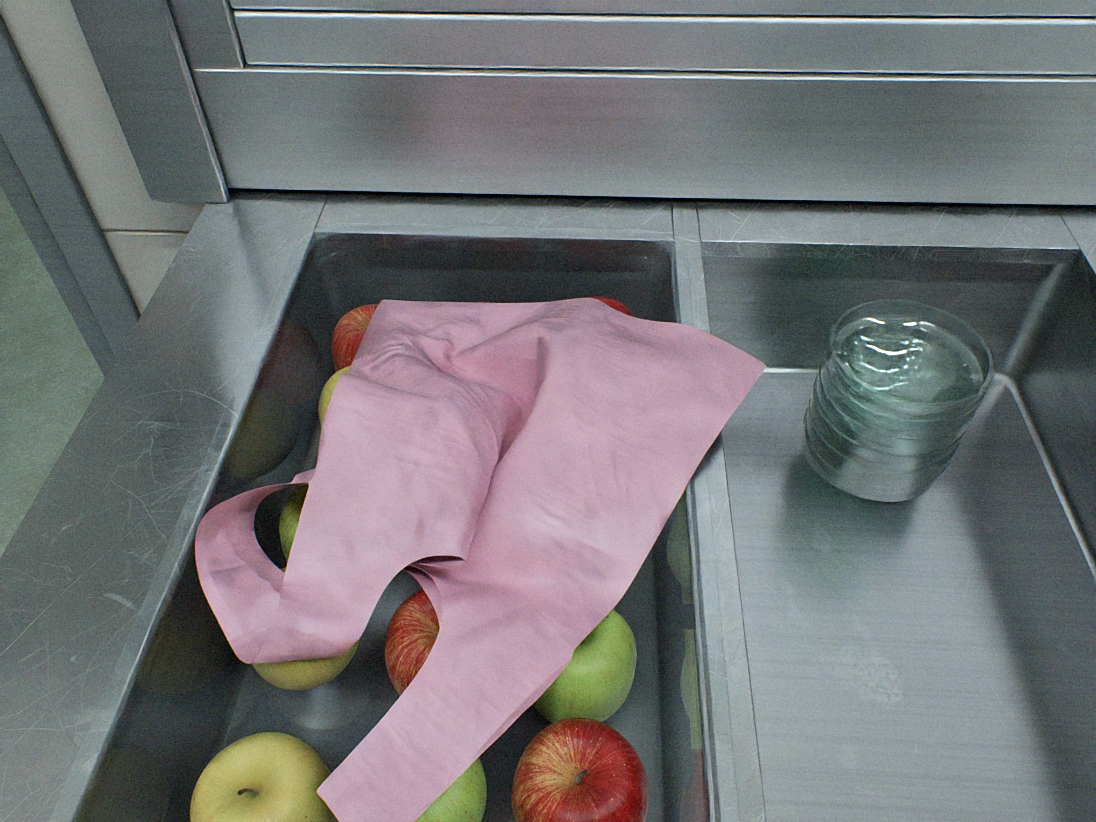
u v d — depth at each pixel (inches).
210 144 28.80
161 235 34.21
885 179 28.71
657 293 31.11
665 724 23.86
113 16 25.70
